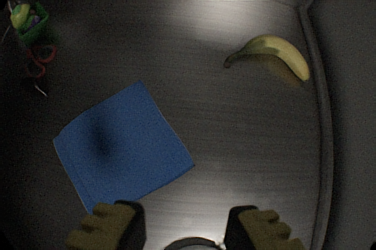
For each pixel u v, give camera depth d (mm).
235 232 73
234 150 308
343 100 314
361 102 261
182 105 318
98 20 346
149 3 365
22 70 306
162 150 283
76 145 272
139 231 75
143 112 294
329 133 313
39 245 227
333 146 336
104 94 310
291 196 297
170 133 289
